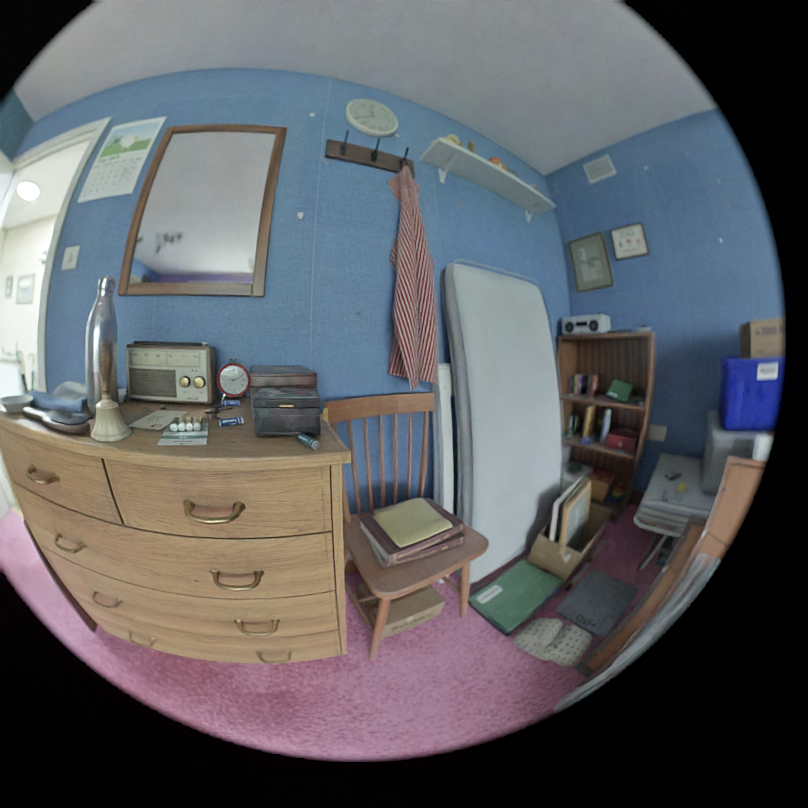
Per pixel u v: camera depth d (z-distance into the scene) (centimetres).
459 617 50.0
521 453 83.4
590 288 124.4
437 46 62.4
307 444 37.5
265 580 31.4
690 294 54.6
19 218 81.7
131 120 54.6
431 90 93.0
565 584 46.5
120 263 59.7
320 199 84.4
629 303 97.8
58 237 46.3
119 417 29.3
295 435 42.8
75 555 15.3
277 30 52.6
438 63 73.3
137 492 25.7
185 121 64.9
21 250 98.4
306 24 51.6
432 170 102.9
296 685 21.4
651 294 81.9
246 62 68.5
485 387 83.3
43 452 17.9
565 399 119.9
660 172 54.2
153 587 22.5
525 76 65.2
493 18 36.6
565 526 60.6
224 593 28.1
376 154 86.5
